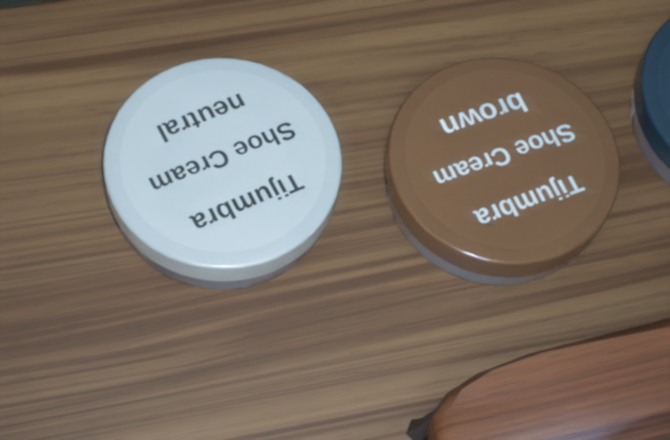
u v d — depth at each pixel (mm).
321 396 494
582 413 450
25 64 537
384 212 523
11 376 489
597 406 452
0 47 539
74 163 522
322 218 495
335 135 508
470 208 500
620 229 527
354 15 556
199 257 486
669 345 462
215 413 489
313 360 499
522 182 506
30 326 496
